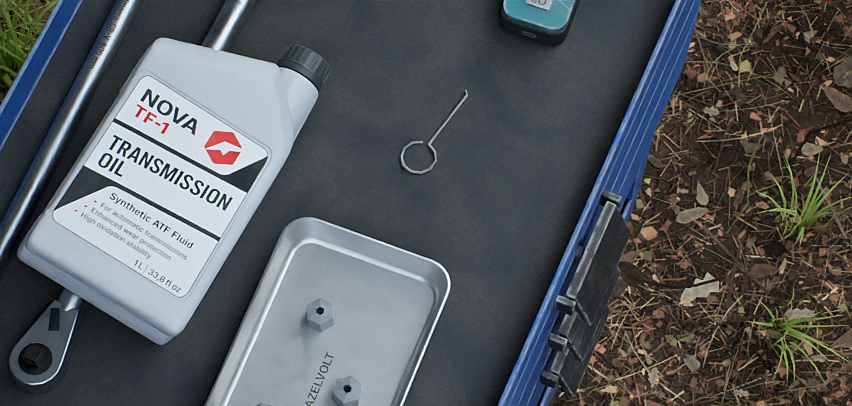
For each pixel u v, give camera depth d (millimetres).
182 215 1940
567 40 2083
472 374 1969
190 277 1931
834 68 3053
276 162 1974
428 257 2006
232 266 1999
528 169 2038
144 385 1959
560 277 1971
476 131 2050
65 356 1944
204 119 1963
